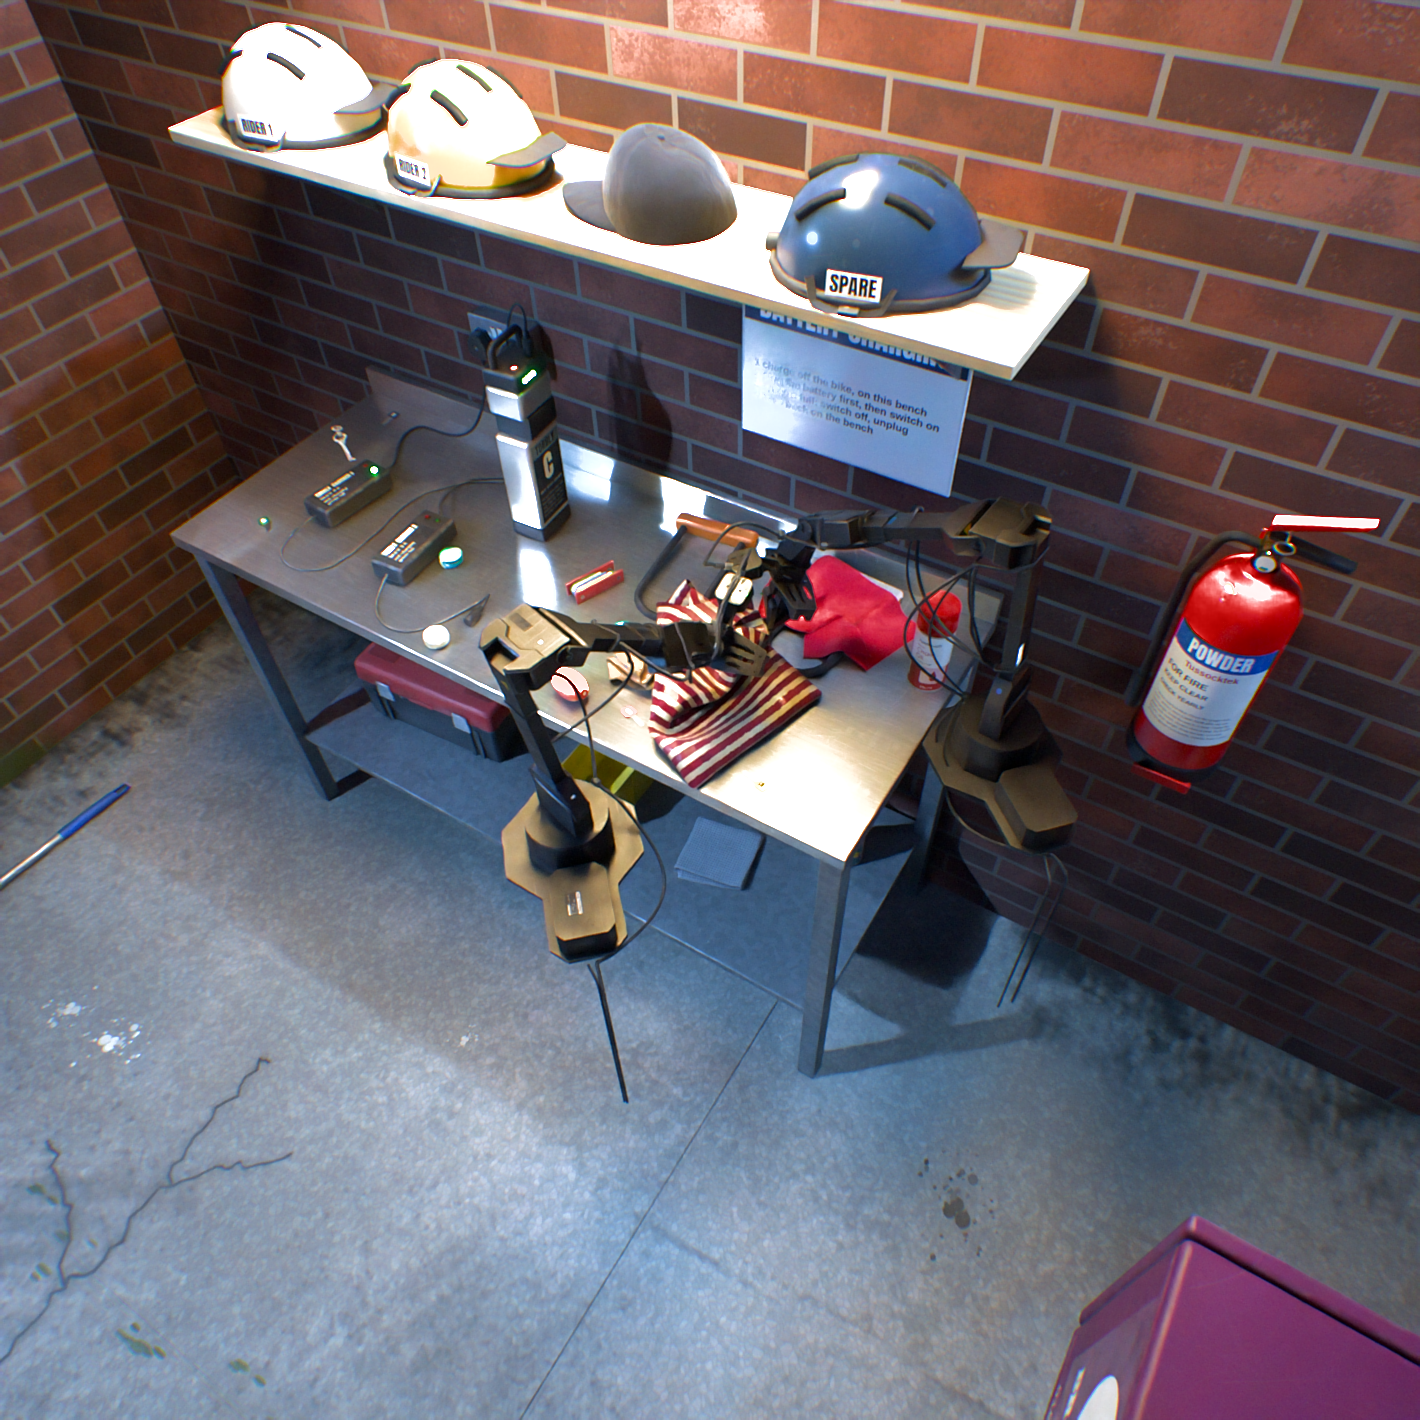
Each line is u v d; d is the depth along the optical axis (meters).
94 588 2.832
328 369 2.472
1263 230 1.253
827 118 1.442
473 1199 2.122
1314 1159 2.132
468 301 2.064
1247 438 1.429
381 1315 1.991
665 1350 1.943
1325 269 1.246
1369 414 1.327
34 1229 2.109
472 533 2.067
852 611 1.898
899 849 2.327
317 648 3.142
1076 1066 2.267
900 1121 2.201
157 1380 1.932
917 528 1.450
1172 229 1.305
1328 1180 2.106
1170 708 1.602
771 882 2.280
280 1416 1.891
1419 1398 0.930
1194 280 1.331
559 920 1.444
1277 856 1.909
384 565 1.949
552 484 1.989
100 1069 2.317
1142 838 2.066
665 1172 2.146
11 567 2.615
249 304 2.466
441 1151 2.184
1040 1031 2.320
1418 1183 2.098
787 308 1.359
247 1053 2.332
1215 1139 2.162
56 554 2.702
